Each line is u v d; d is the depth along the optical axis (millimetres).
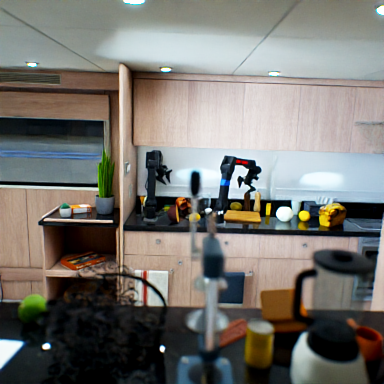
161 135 2593
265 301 1189
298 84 2557
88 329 970
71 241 2974
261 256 2405
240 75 2522
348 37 1344
